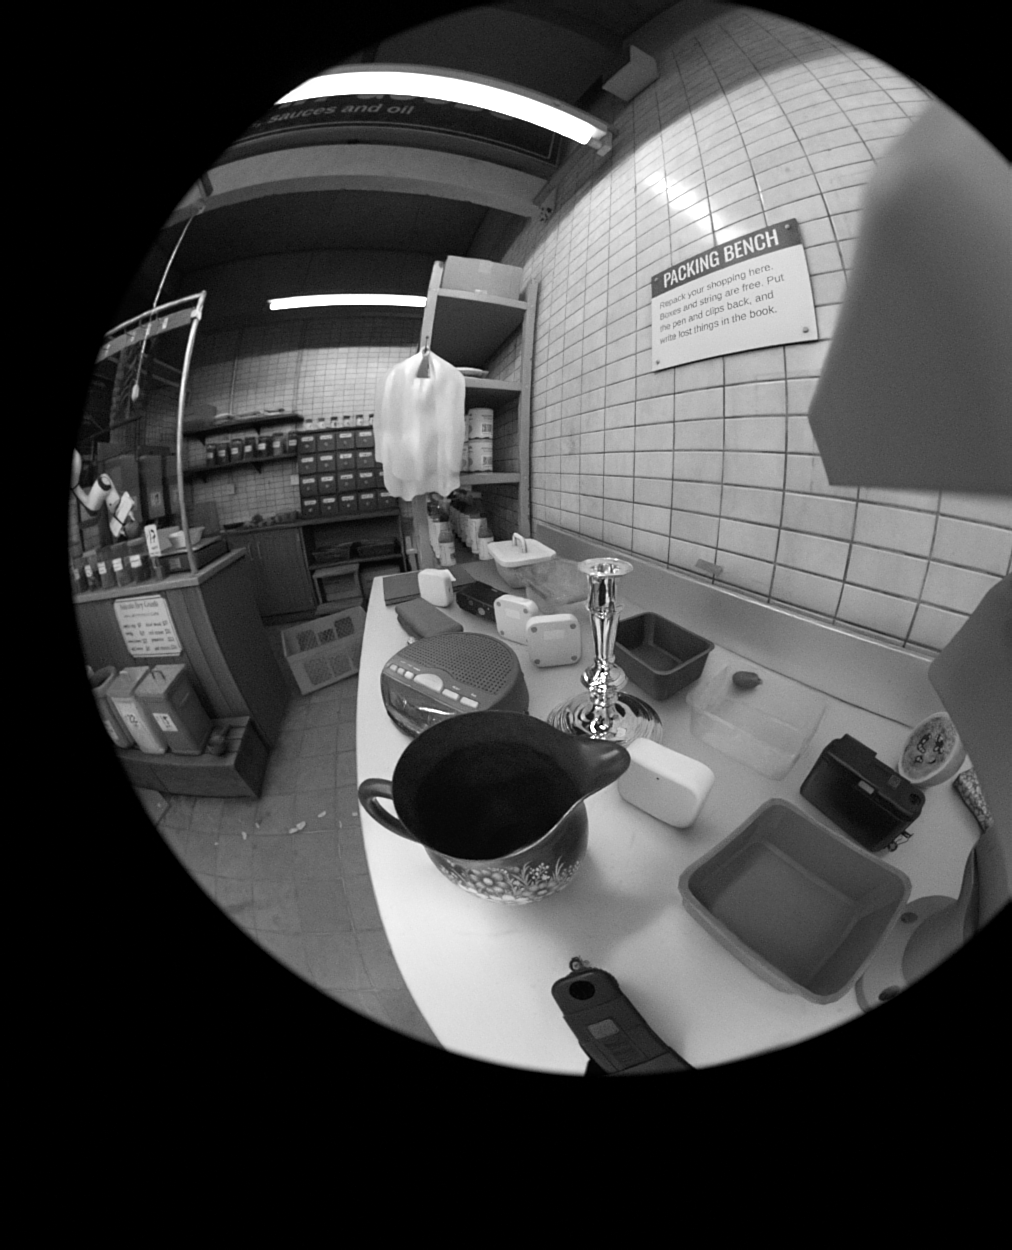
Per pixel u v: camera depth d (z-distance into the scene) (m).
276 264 0.985
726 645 0.425
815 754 0.214
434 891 0.092
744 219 0.299
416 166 0.398
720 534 0.455
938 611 0.210
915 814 0.082
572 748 0.137
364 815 0.130
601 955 0.067
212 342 0.820
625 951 0.070
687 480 0.494
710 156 0.284
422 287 2.006
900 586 0.250
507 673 0.285
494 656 0.311
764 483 0.386
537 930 0.081
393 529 2.369
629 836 0.161
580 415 0.722
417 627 0.392
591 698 0.262
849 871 0.079
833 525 0.315
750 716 0.285
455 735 0.144
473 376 0.884
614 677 0.250
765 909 0.085
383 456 0.655
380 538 2.301
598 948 0.072
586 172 0.561
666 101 0.269
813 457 0.325
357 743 0.200
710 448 0.449
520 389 0.903
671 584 0.505
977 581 0.172
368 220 1.183
